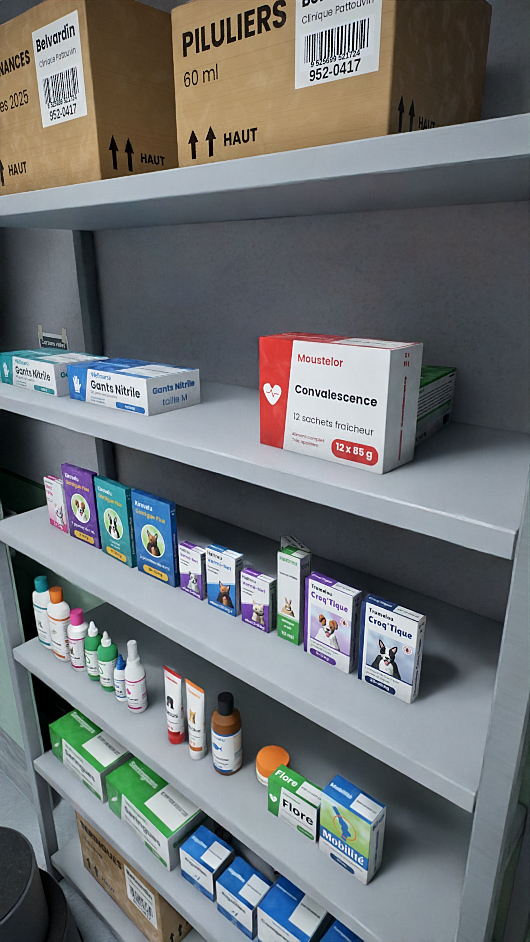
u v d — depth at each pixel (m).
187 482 1.396
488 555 0.945
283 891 1.116
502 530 0.542
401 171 0.516
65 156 0.866
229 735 1.043
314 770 1.089
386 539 1.066
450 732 0.728
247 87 0.654
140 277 1.310
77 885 1.608
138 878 1.409
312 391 0.718
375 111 0.572
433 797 1.033
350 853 0.891
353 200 0.750
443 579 1.011
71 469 1.187
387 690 0.792
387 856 0.930
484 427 0.875
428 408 0.796
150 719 1.214
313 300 1.031
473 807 0.650
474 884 0.675
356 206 0.829
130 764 1.427
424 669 0.841
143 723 1.204
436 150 0.490
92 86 0.789
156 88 0.861
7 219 1.018
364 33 0.559
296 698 0.794
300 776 0.986
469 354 0.878
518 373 0.840
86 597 1.889
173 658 1.402
